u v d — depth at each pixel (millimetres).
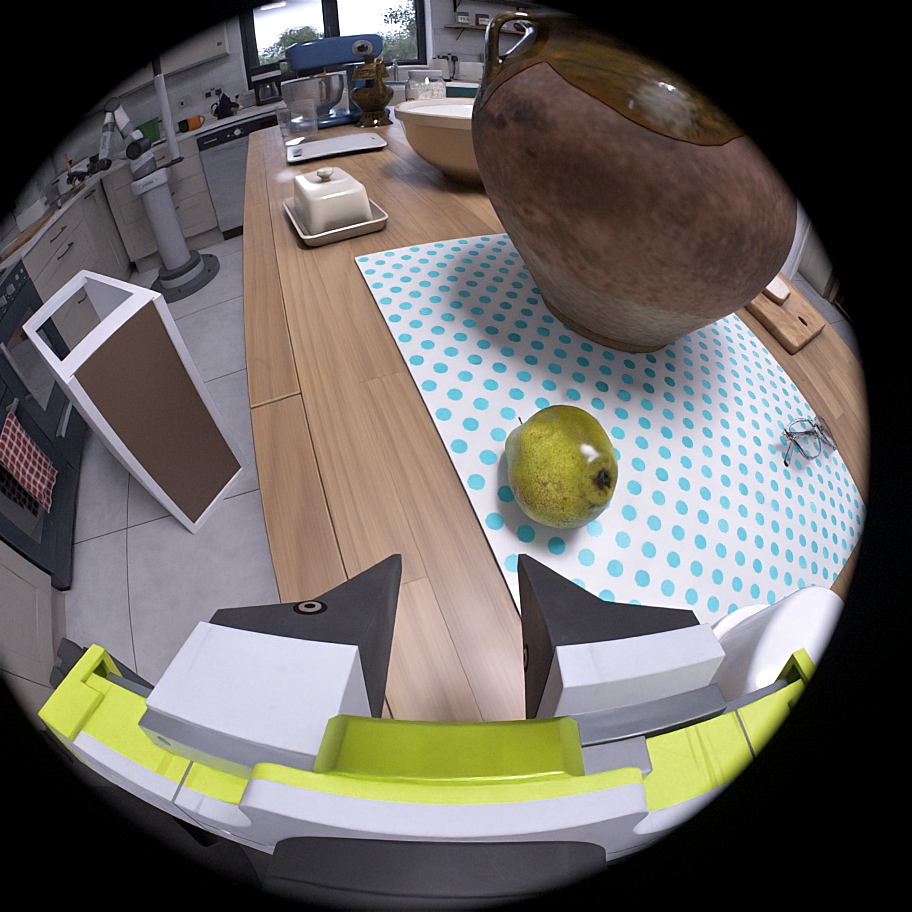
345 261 454
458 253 447
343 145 758
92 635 1028
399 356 355
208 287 2118
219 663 71
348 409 324
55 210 1269
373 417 319
